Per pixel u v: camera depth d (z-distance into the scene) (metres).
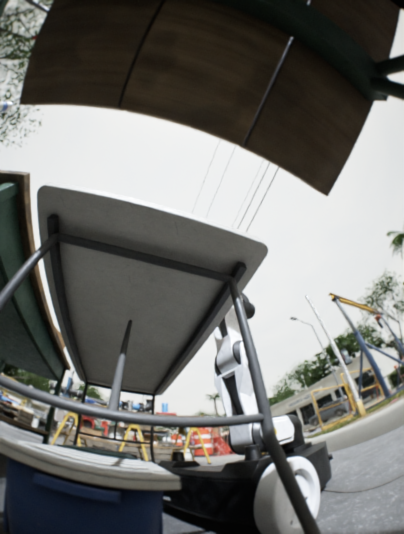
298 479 0.229
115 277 0.588
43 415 6.164
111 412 0.209
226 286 0.605
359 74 0.111
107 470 0.166
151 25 0.116
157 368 1.036
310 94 0.179
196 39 0.134
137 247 0.522
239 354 0.738
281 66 0.156
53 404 0.183
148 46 0.138
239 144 0.247
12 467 0.103
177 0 0.080
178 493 0.331
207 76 0.176
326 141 0.229
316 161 0.255
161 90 0.189
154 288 0.625
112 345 0.860
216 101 0.203
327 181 0.277
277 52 0.139
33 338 0.741
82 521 0.089
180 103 0.204
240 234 0.515
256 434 0.497
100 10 0.074
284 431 0.523
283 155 0.254
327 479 0.290
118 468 0.183
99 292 0.627
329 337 1.627
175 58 0.155
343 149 0.233
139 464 0.272
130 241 0.509
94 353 0.921
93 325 0.752
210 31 0.123
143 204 0.449
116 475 0.153
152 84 0.181
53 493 0.105
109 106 0.196
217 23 0.112
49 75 0.136
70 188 0.400
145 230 0.490
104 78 0.164
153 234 0.499
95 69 0.151
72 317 0.717
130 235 0.497
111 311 0.694
